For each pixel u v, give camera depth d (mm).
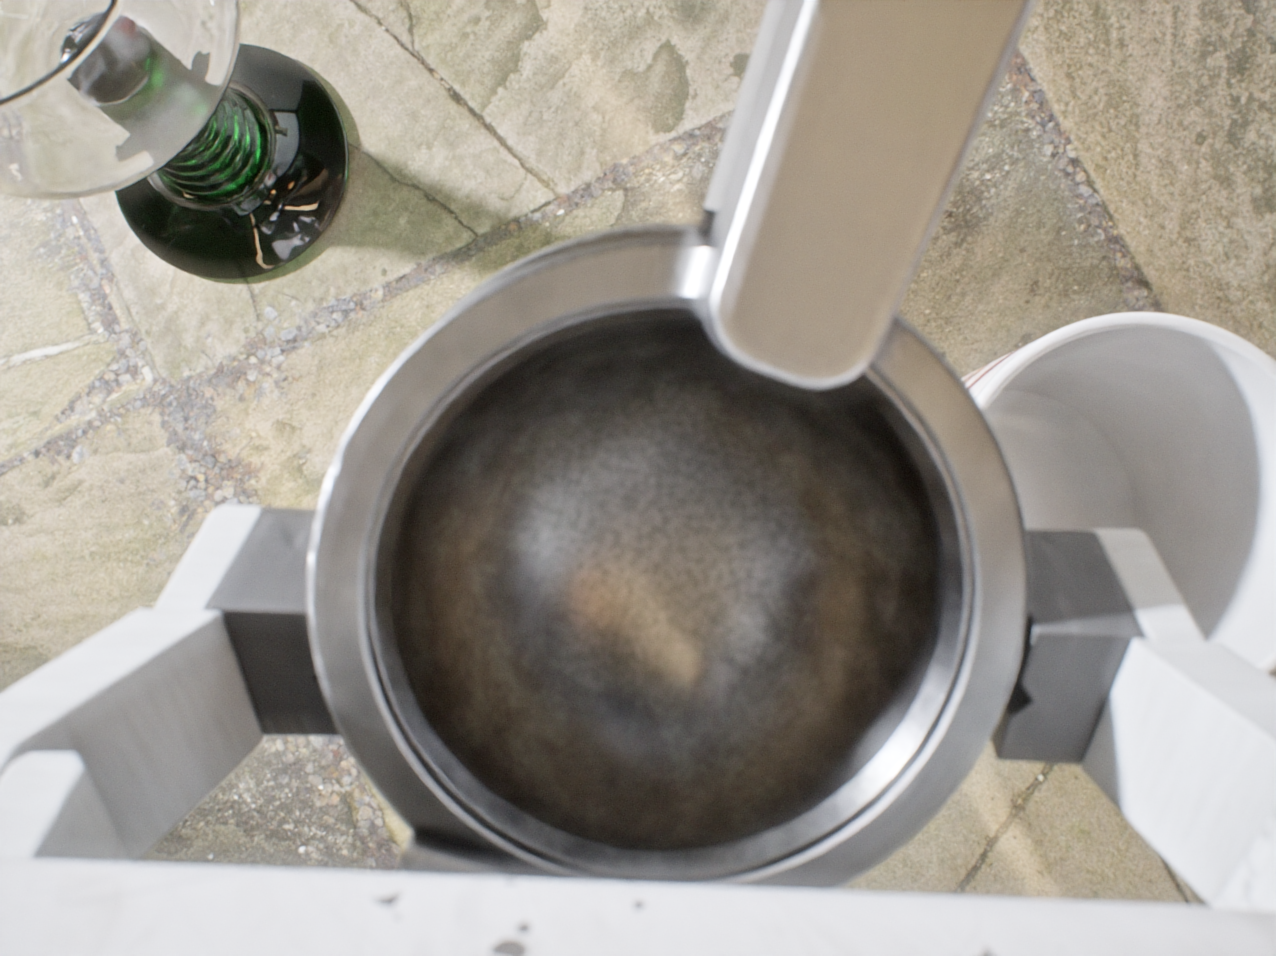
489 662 109
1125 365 226
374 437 87
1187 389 221
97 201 304
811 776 102
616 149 299
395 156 301
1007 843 286
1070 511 280
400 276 300
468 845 94
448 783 94
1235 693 84
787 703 110
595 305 86
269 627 95
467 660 106
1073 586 95
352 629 90
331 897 62
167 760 93
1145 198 294
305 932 60
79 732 84
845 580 110
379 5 304
